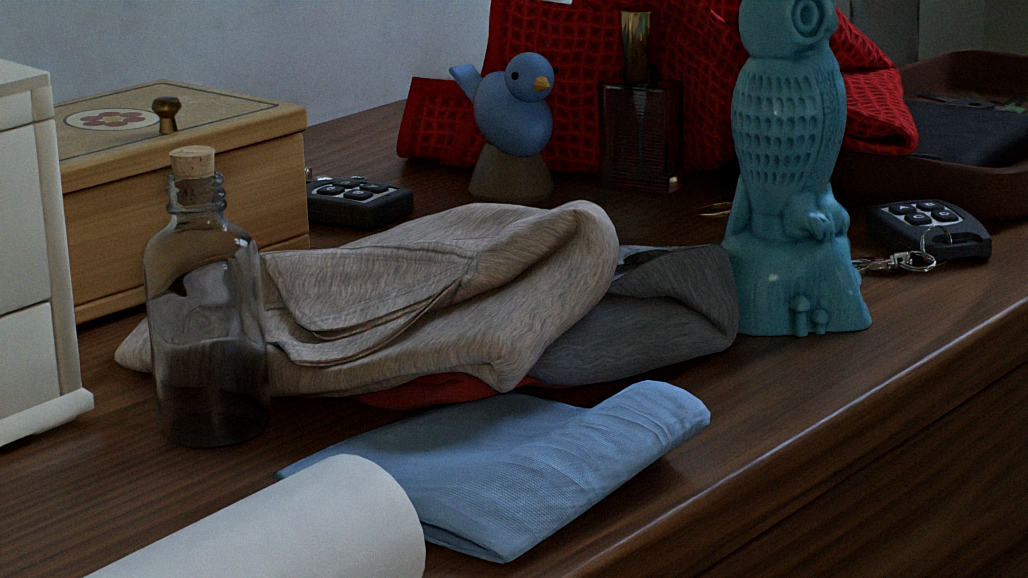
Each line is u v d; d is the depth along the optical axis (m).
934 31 1.721
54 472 0.673
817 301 0.780
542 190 0.976
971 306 0.807
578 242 0.738
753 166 0.770
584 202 0.795
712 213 0.931
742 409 0.709
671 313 0.746
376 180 1.020
